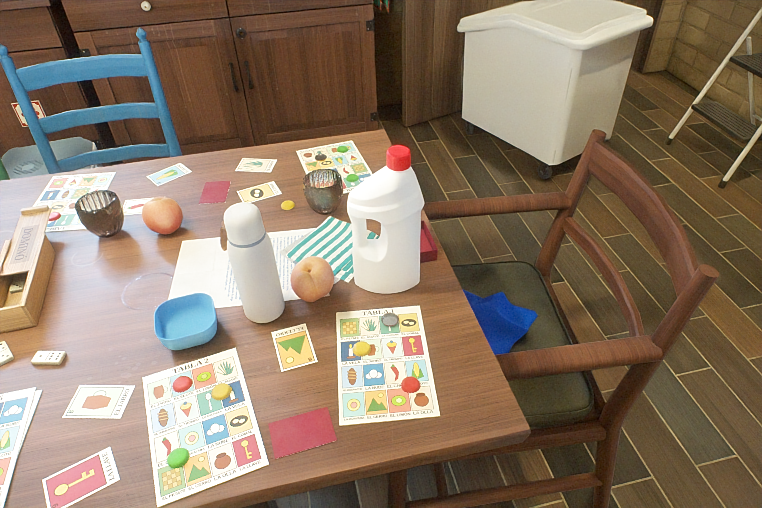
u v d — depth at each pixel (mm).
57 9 2317
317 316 988
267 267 900
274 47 2492
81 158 1718
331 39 2527
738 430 1642
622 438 1631
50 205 1266
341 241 1133
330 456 783
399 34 3069
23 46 2277
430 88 3034
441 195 2599
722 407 1703
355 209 917
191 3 2301
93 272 1091
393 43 3096
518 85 2529
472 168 2772
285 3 2385
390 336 946
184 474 765
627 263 2211
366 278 1012
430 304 1004
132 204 1264
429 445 792
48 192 1307
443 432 807
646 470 1555
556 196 1415
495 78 2628
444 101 3136
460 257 2261
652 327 1954
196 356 925
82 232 1190
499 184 2659
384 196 885
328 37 2518
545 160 2583
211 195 1284
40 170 2022
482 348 924
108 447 800
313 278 967
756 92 2974
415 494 1517
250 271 888
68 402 861
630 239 2324
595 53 2286
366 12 2486
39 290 1024
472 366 896
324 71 2614
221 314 997
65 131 2541
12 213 1249
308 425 820
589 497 1500
